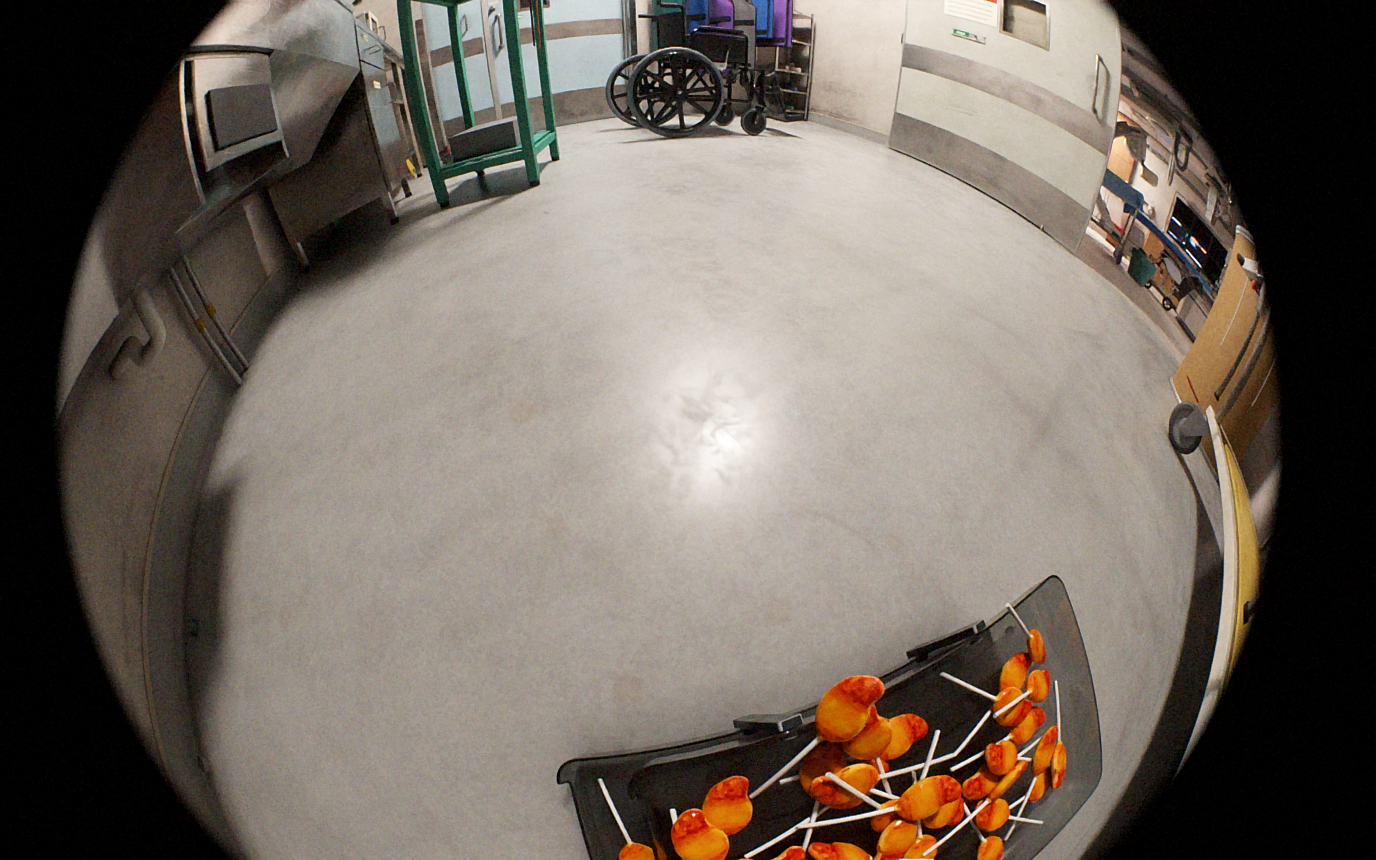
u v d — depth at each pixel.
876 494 0.369
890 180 1.264
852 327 0.546
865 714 0.145
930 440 0.410
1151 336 0.758
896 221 0.893
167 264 0.165
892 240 0.790
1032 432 0.412
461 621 0.294
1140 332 0.742
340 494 0.372
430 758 0.206
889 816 0.125
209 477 0.372
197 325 0.363
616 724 0.245
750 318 0.554
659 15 1.591
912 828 0.110
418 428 0.436
